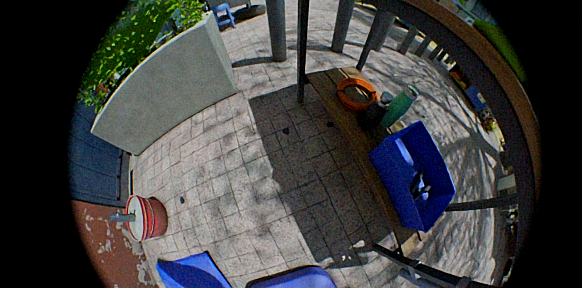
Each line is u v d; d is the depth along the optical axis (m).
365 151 0.482
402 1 0.068
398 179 0.355
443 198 0.357
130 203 0.336
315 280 0.405
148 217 0.362
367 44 0.484
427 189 0.417
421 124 0.409
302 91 0.674
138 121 0.425
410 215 0.339
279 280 0.432
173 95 0.498
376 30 0.393
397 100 0.383
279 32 0.640
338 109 0.534
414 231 0.391
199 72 0.494
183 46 0.318
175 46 0.290
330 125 0.722
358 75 0.621
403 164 0.471
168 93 0.464
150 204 0.418
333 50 0.972
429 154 0.418
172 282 0.362
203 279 0.420
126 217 0.254
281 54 0.825
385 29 0.789
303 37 0.374
